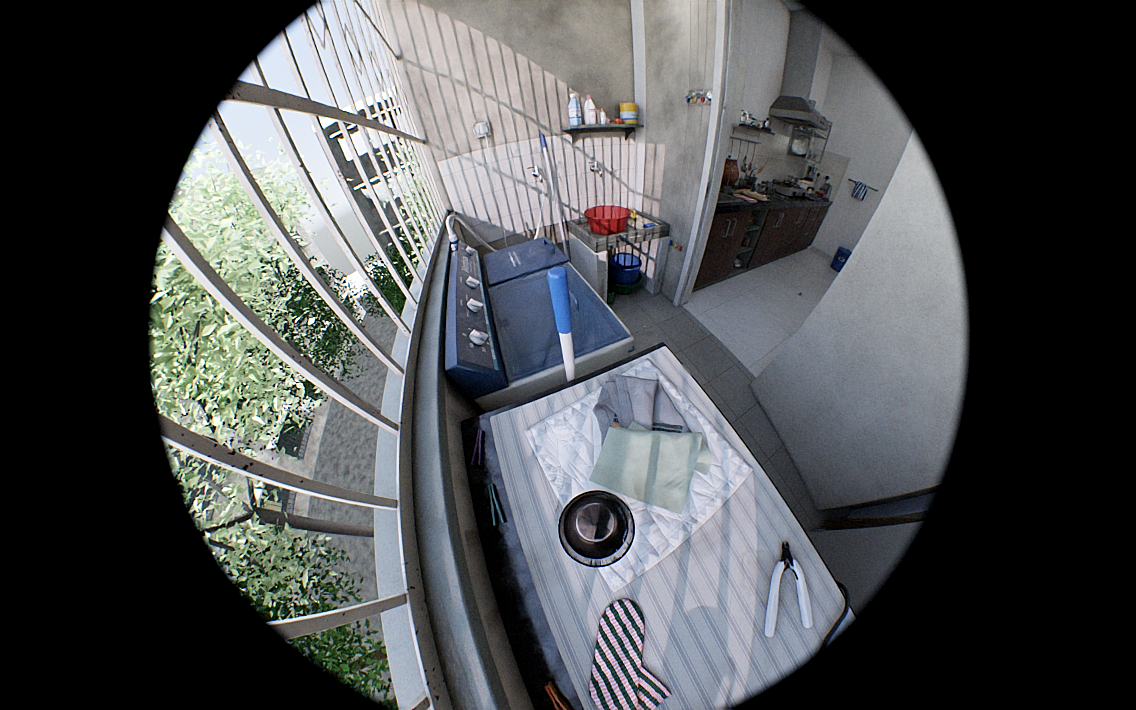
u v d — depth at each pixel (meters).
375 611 0.093
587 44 0.810
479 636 0.127
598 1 0.603
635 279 1.853
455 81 0.795
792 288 1.759
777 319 1.512
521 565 0.240
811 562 0.143
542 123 1.133
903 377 0.307
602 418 0.374
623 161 1.469
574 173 1.439
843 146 1.229
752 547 0.192
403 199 0.572
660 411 0.363
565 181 1.463
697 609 0.157
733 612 0.139
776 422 0.944
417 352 0.429
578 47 0.817
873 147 0.906
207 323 0.802
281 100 0.102
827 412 0.626
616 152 1.404
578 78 0.968
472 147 1.105
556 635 0.161
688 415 0.359
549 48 0.793
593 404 0.404
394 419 0.324
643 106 1.114
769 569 0.162
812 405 0.711
